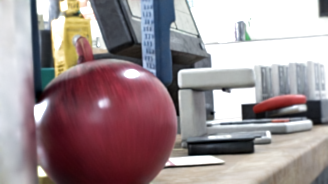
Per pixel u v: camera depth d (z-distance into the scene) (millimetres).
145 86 403
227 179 489
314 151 828
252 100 2563
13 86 300
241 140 724
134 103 394
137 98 396
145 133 396
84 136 389
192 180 495
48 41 848
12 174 294
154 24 441
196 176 521
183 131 878
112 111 389
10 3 301
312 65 1412
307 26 5476
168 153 416
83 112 389
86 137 389
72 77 402
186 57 1185
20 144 303
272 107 1319
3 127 289
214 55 2598
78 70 406
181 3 1239
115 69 404
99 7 939
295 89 1423
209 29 5674
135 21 949
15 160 297
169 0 443
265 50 2550
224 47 2589
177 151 825
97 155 390
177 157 727
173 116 416
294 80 1423
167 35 445
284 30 5522
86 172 395
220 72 873
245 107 1442
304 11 5482
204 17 5685
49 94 404
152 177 416
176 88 1342
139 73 409
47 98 403
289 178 625
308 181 756
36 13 410
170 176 532
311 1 5468
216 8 5660
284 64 1501
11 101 297
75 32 744
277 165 581
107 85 395
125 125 390
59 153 395
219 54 2593
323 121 1410
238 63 2576
